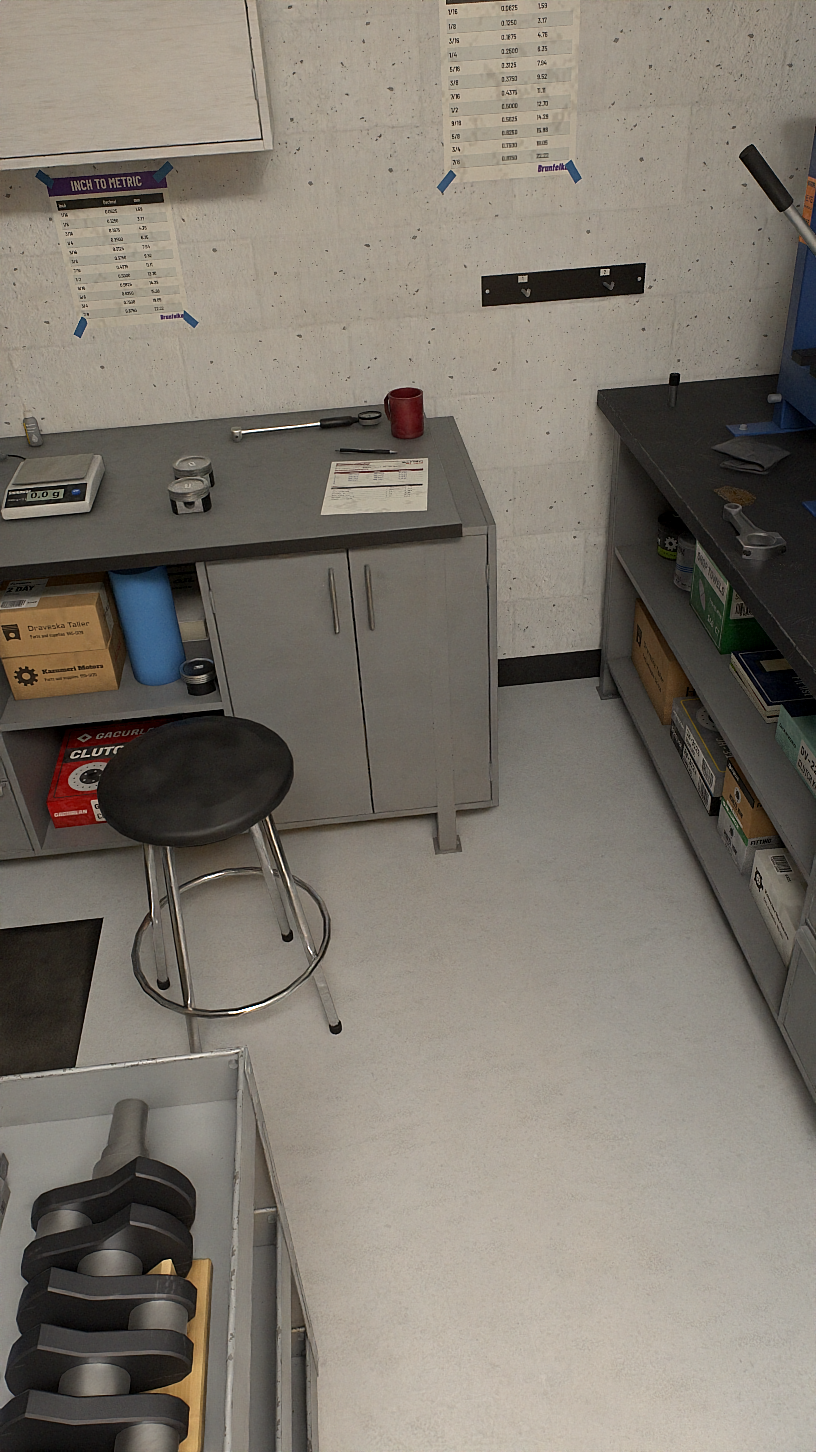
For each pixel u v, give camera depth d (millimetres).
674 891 2462
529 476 2818
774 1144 1928
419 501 2157
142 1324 853
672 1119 1980
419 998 2246
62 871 2632
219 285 2464
